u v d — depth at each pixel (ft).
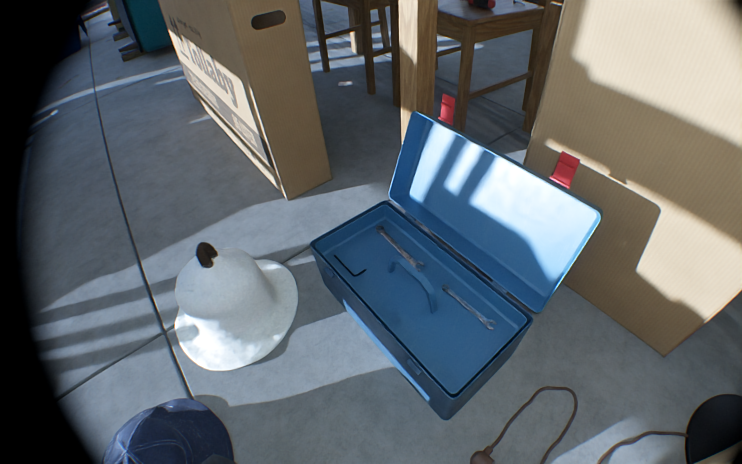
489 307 2.351
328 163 3.751
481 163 2.404
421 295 2.417
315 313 2.736
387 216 2.943
